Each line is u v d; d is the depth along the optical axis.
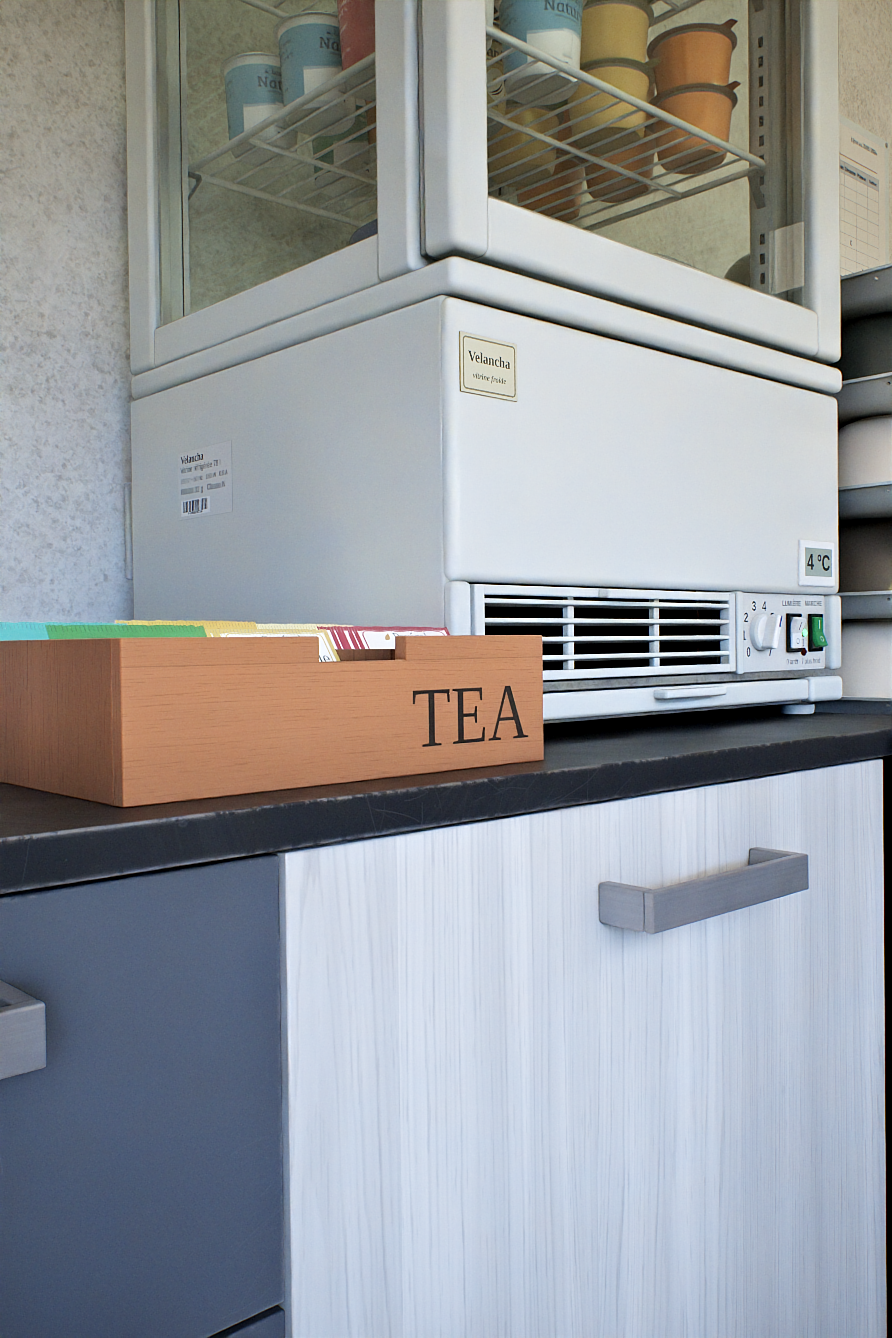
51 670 0.478
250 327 0.798
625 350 0.750
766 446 0.862
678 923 0.560
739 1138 0.655
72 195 0.966
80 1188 0.390
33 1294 0.380
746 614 0.857
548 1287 0.548
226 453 0.819
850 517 0.983
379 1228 0.478
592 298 0.723
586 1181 0.566
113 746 0.438
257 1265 0.438
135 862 0.400
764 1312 0.673
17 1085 0.376
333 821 0.457
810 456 0.904
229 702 0.464
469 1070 0.513
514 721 0.574
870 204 1.867
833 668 0.930
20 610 0.937
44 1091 0.382
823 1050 0.717
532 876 0.540
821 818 0.715
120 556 0.996
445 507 0.651
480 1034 0.517
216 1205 0.426
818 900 0.713
